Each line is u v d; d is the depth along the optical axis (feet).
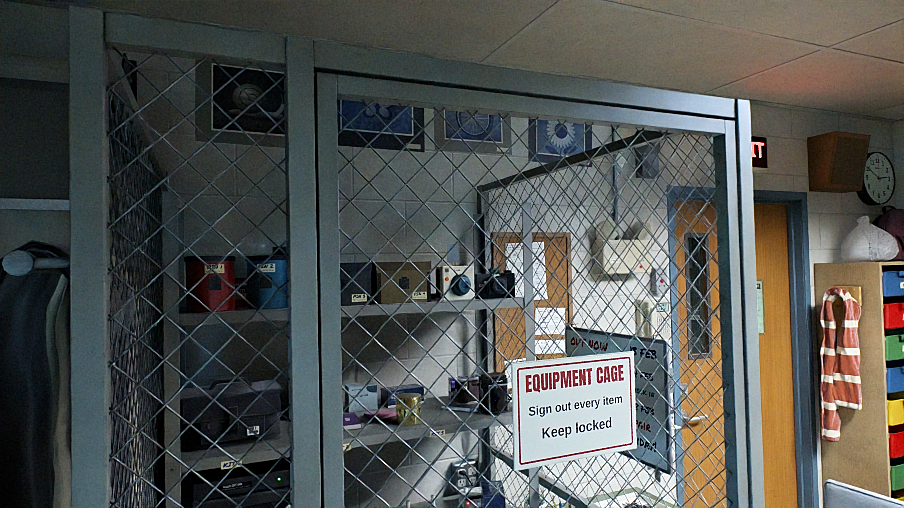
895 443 9.260
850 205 10.759
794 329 10.266
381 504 6.927
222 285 5.078
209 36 2.529
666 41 7.008
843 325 9.454
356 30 6.481
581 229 8.252
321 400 2.681
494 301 6.030
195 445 5.049
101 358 2.310
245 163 6.425
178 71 6.178
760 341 10.018
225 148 6.345
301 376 2.625
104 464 2.302
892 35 6.985
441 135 7.401
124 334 3.254
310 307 2.652
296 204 2.641
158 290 5.457
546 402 3.188
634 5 6.020
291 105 2.647
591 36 6.803
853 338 9.431
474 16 6.193
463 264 7.475
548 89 3.244
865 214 10.934
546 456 3.176
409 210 7.197
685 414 9.237
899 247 10.300
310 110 2.681
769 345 10.106
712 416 9.500
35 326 3.199
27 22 5.644
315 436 2.642
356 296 5.522
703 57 7.579
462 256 7.473
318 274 2.717
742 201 3.821
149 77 6.063
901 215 10.536
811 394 10.097
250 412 5.200
